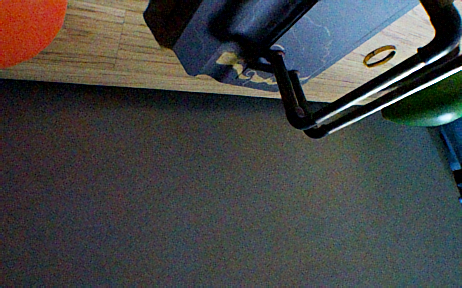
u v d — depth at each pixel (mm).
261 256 246
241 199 258
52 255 173
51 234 177
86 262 181
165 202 222
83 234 186
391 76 121
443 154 615
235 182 262
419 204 409
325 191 318
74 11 142
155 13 156
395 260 334
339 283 278
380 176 384
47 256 172
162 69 208
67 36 157
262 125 307
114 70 196
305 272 263
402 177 413
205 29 151
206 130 268
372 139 410
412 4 162
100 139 215
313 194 306
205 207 237
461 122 2723
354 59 257
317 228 291
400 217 372
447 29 102
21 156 185
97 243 188
